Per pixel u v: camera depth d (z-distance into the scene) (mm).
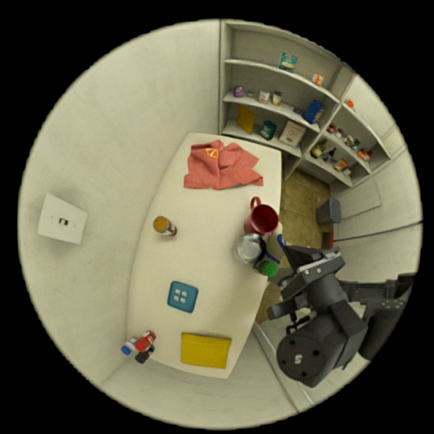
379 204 555
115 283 285
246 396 192
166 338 318
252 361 487
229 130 1078
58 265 93
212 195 442
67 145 73
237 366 437
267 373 356
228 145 461
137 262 383
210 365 279
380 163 454
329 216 1071
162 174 451
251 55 355
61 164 76
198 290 359
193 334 329
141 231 410
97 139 135
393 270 222
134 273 374
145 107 211
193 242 404
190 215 424
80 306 132
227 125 1101
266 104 701
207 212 427
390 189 384
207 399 170
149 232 409
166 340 316
